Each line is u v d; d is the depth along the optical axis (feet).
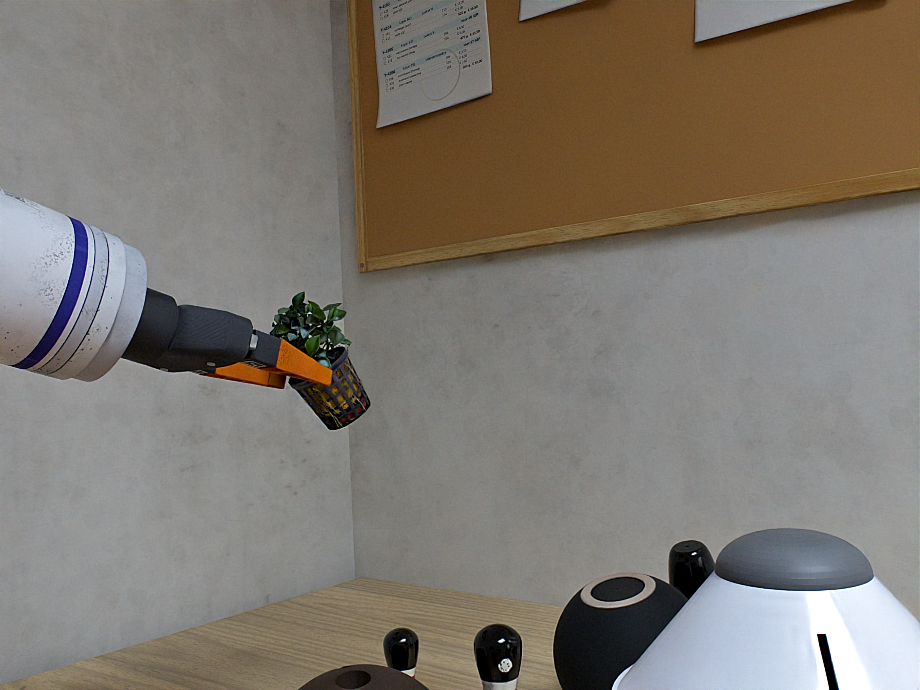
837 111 3.024
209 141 4.000
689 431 3.401
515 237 3.851
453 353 4.131
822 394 3.091
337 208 4.601
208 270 3.956
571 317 3.729
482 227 3.980
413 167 4.238
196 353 1.939
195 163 3.935
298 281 4.364
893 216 2.945
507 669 1.798
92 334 1.749
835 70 3.027
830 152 3.039
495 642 1.798
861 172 2.977
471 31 4.010
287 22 4.406
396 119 4.265
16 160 3.316
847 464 3.041
